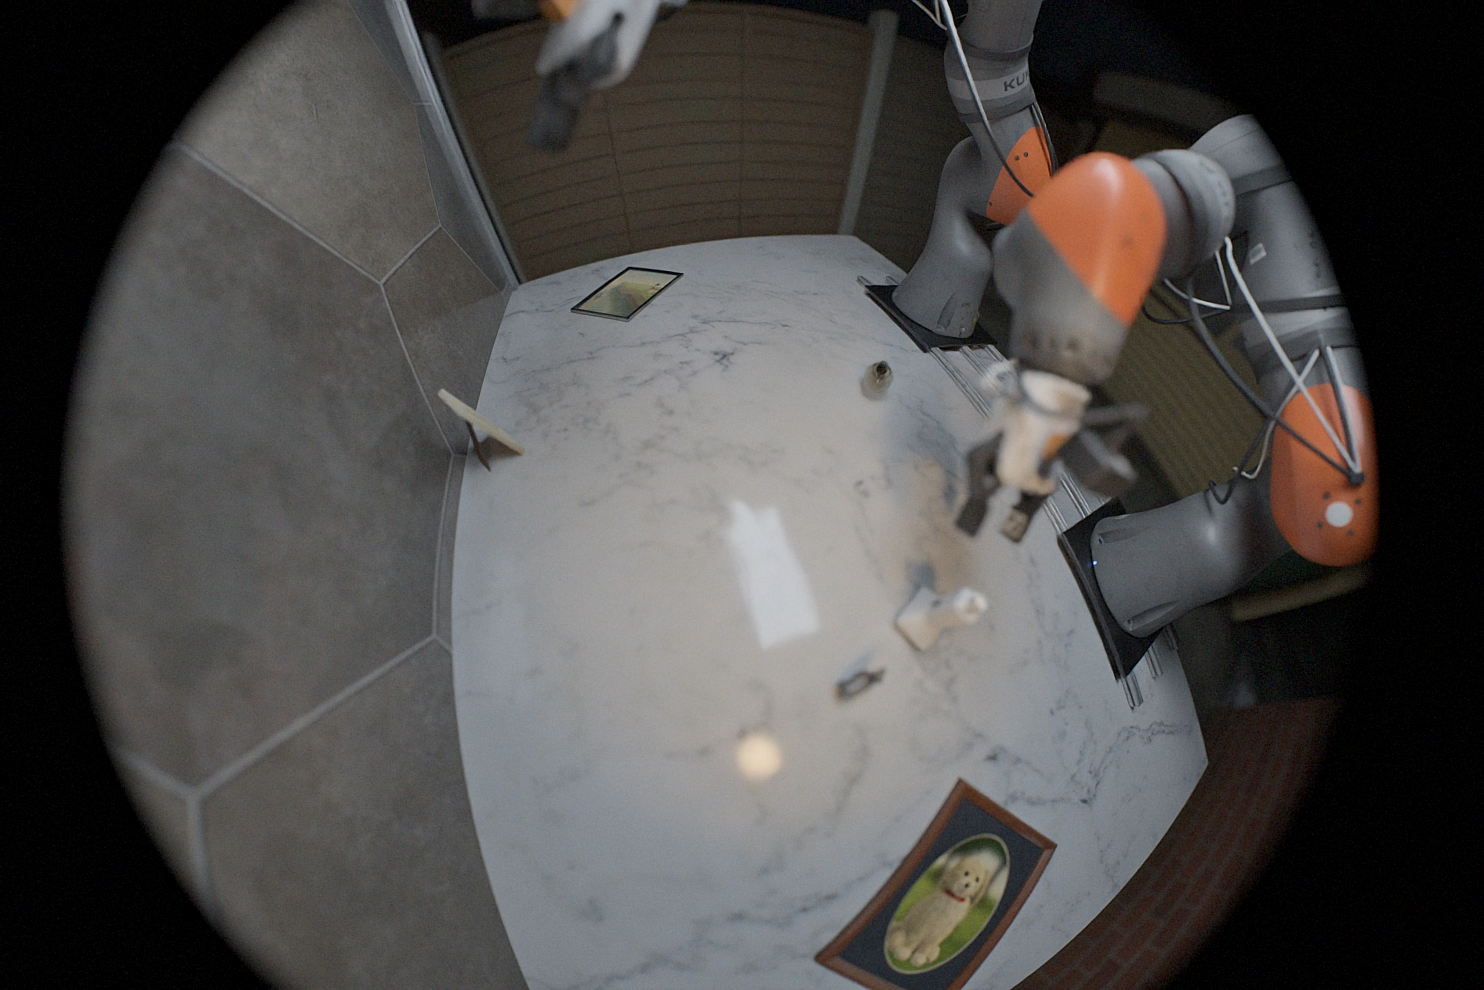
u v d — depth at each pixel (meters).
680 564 0.429
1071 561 0.402
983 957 0.139
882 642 0.373
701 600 0.406
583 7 0.082
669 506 0.468
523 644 0.378
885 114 0.992
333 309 0.226
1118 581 0.319
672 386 0.581
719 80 0.830
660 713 0.343
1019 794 0.256
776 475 0.489
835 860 0.252
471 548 0.441
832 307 0.712
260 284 0.124
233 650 0.095
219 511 0.104
